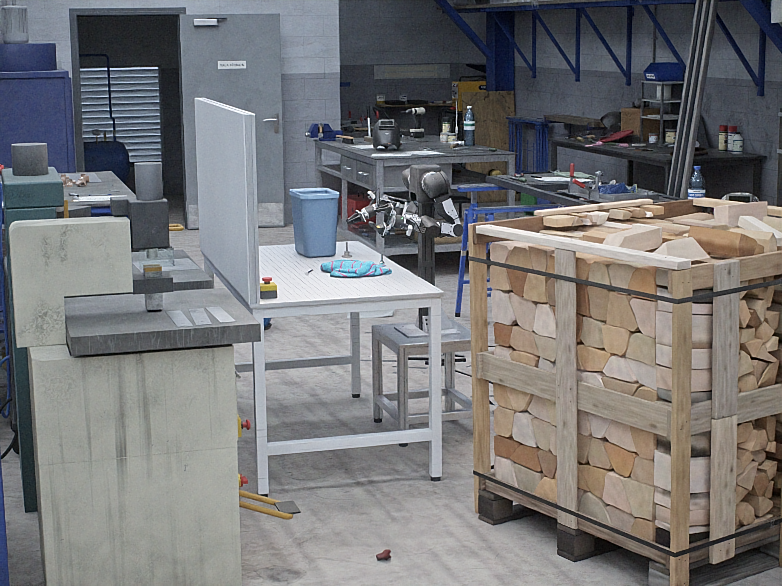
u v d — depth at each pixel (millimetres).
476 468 5188
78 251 4448
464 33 14778
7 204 5122
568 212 5232
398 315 8983
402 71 16352
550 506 4882
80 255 4452
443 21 16403
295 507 4772
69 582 4416
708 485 4487
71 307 4690
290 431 6402
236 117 5334
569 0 11886
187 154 12849
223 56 12723
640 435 4493
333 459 5975
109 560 4442
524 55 14558
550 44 13879
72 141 11487
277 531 5119
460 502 5412
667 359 4348
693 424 4356
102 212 7788
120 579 4464
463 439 6246
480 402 5147
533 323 4892
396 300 5481
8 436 6366
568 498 4764
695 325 4339
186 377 4410
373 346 6461
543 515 5255
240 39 12713
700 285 4280
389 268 6078
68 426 4327
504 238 5068
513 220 5081
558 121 13221
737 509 4640
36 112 11335
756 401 4519
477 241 4997
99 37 15283
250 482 5681
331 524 5186
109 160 14939
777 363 4612
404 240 10476
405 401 6107
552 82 13893
